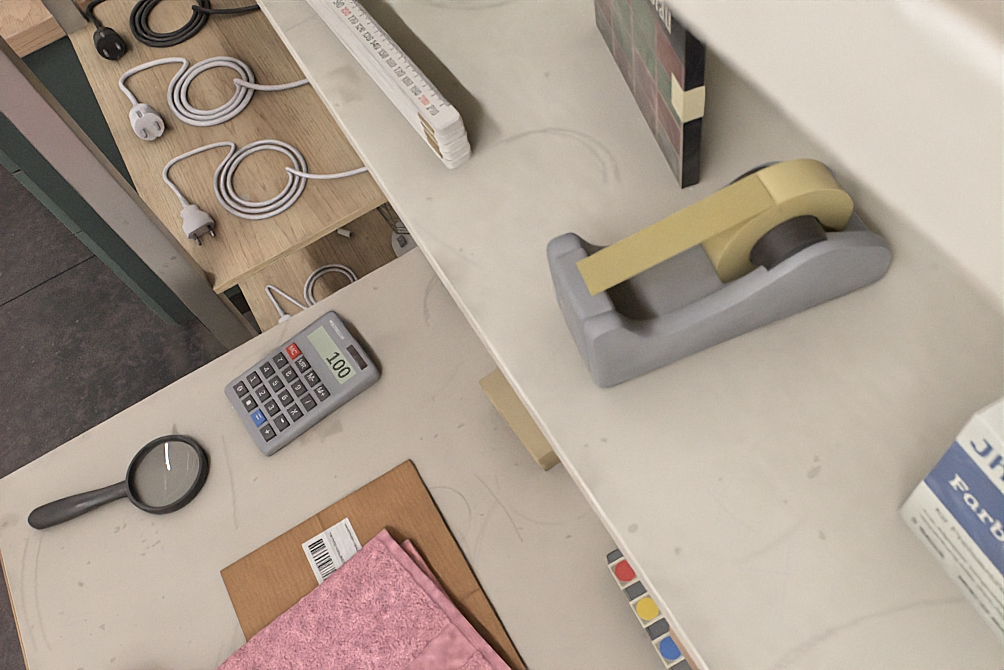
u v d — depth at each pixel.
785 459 0.378
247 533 0.837
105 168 0.779
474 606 0.763
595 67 0.511
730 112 0.478
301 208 1.001
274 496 0.851
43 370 2.110
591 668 0.726
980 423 0.268
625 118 0.488
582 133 0.488
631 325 0.371
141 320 2.135
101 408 2.027
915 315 0.401
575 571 0.767
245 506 0.851
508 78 0.519
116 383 2.055
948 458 0.297
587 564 0.768
